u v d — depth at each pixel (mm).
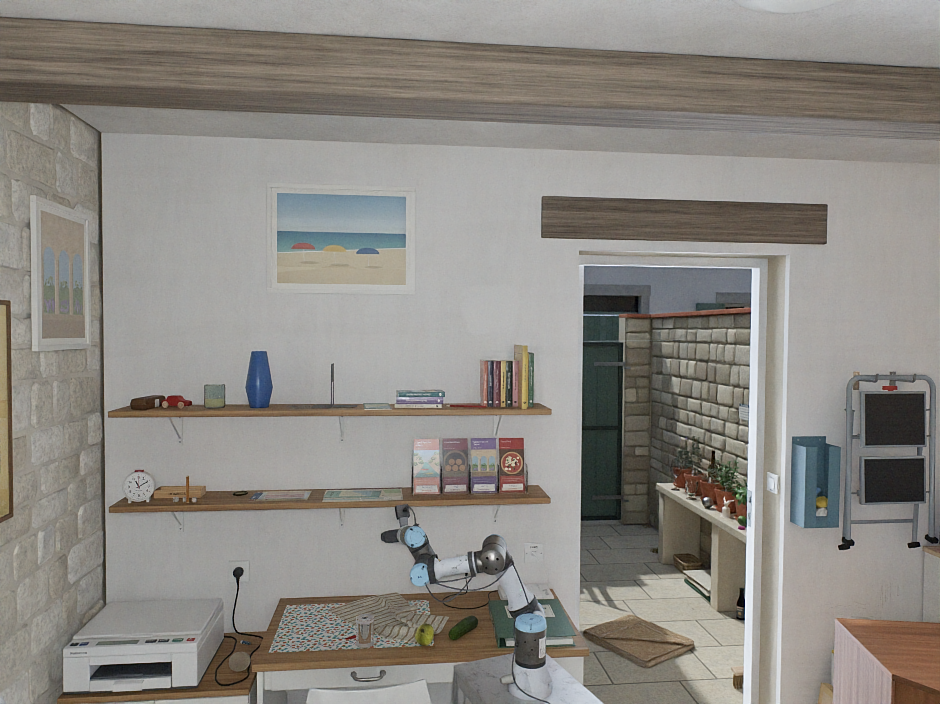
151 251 2652
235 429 2710
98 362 2613
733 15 1615
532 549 2844
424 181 2761
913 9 1579
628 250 2865
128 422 2664
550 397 2849
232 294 2692
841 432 3000
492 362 2677
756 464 3134
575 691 1999
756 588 3163
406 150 2749
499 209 2799
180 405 2544
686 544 5413
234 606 2701
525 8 1588
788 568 2993
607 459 6469
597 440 6452
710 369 5271
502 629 2377
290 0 1557
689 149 2799
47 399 2219
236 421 2709
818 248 2960
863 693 2103
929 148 2758
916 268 3014
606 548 5793
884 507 3035
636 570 5262
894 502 2884
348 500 2567
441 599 2735
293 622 2508
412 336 2776
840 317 2982
